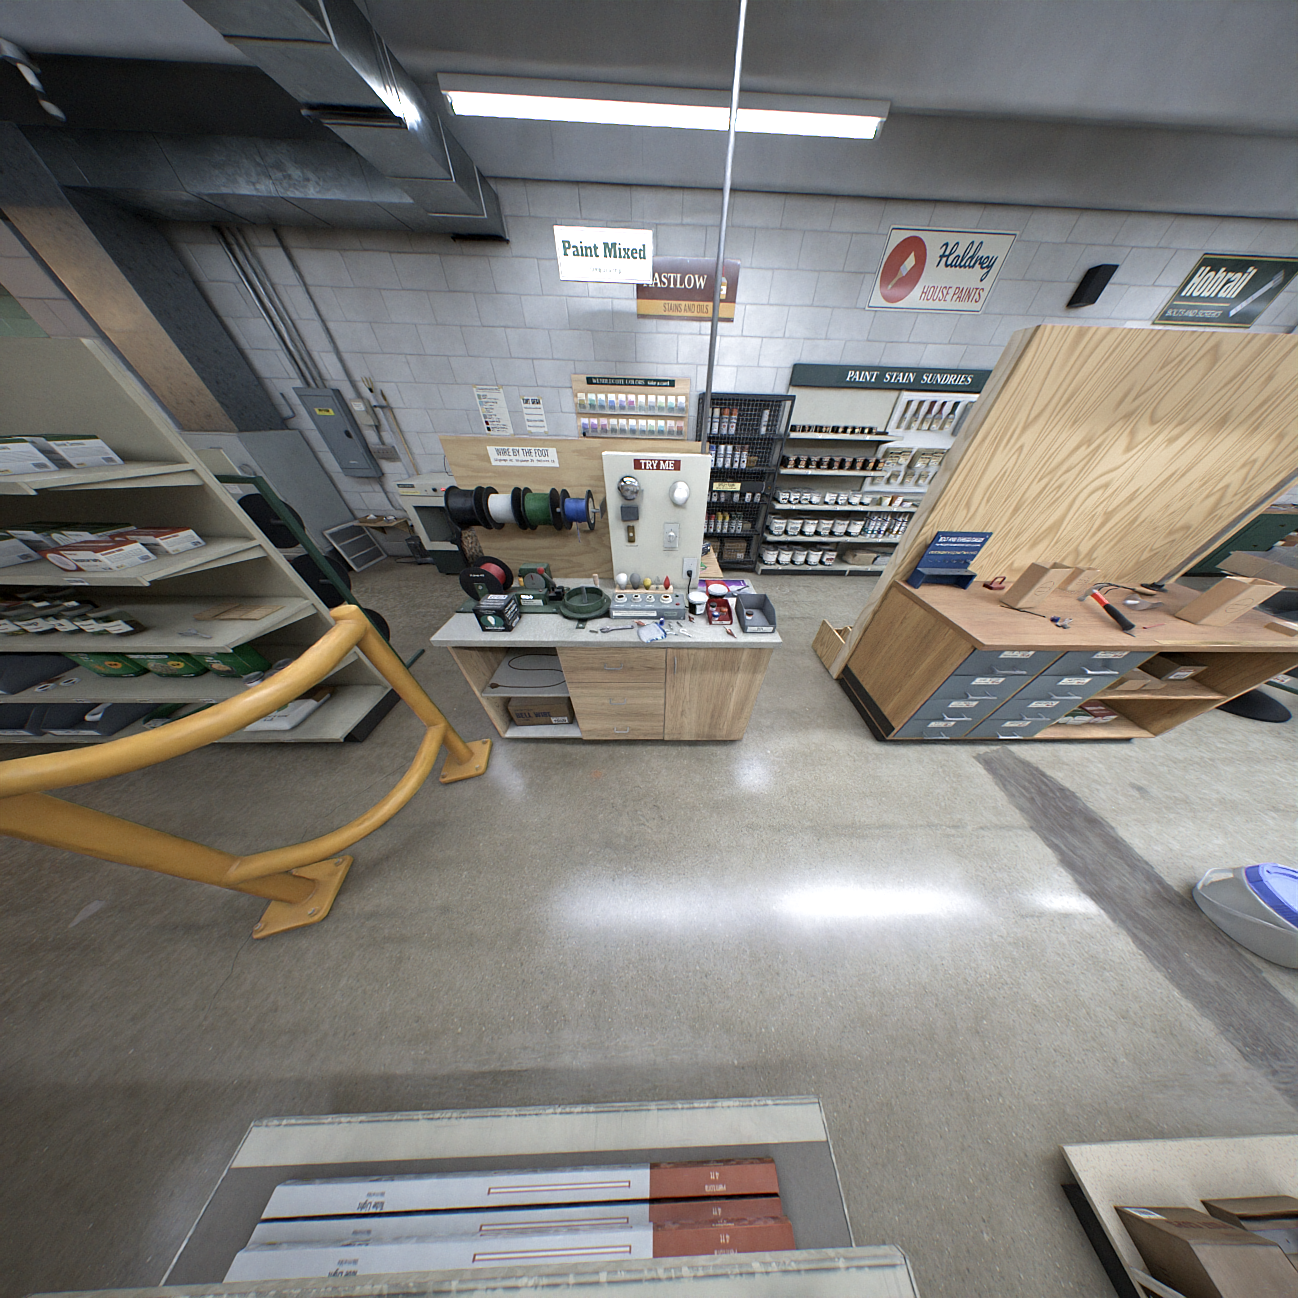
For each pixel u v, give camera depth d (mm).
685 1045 961
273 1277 601
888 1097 896
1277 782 1726
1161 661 1672
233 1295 473
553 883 1281
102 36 1387
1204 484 1434
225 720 725
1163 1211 707
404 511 3632
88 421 1058
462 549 2653
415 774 1250
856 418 3109
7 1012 981
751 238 2358
